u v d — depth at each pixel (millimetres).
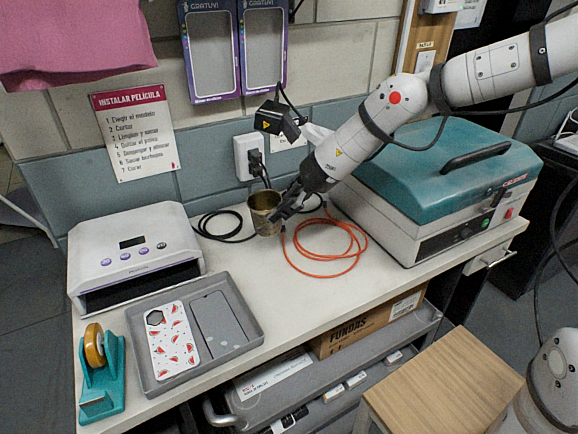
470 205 791
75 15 487
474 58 452
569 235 1693
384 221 824
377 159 816
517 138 1630
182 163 875
